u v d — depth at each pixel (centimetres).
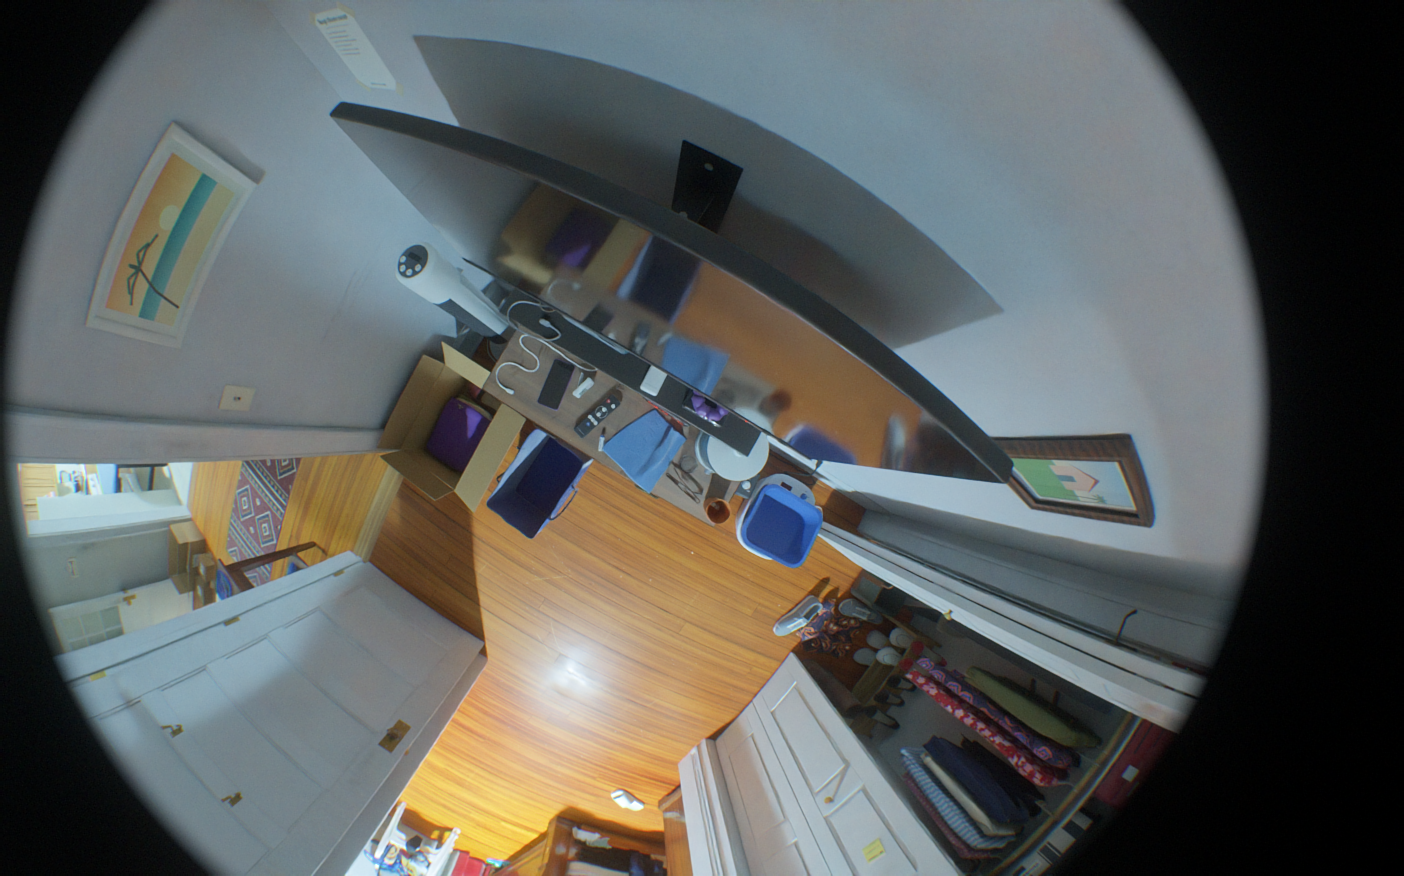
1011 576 77.9
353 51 33.3
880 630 178.0
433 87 40.7
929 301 34.4
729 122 29.1
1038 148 11.6
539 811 167.6
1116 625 29.8
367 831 46.0
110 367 23.8
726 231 47.4
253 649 75.5
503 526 182.1
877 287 38.8
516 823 165.9
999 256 22.2
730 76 23.8
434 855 124.6
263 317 65.4
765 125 27.3
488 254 52.2
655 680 176.7
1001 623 56.7
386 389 135.1
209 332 50.3
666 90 28.6
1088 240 13.0
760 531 166.7
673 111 31.1
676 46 22.9
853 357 22.8
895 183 24.4
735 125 29.1
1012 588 74.9
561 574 180.6
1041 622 45.0
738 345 33.8
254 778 31.8
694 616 179.4
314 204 63.5
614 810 168.4
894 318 41.7
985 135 14.4
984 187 18.1
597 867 126.4
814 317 22.6
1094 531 38.1
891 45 13.4
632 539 182.0
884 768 111.5
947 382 44.9
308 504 181.6
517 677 176.3
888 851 43.0
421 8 23.7
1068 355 22.8
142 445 35.7
